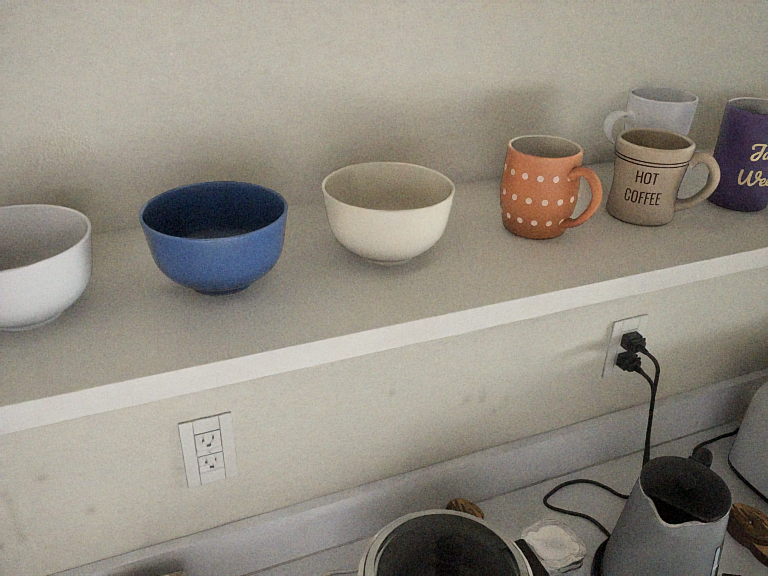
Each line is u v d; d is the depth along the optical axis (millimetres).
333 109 788
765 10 960
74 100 681
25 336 578
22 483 863
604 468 1283
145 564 979
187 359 555
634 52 909
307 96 769
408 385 1038
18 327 574
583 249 741
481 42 819
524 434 1200
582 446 1248
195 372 550
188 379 551
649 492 944
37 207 626
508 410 1154
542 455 1215
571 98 905
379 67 785
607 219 809
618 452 1302
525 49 845
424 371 1037
